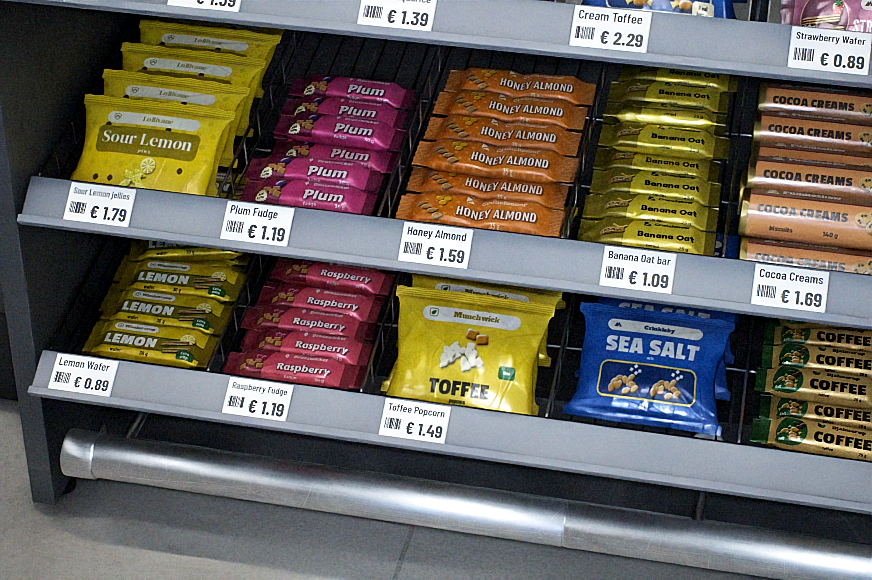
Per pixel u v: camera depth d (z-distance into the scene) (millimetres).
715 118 1717
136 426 1749
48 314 1701
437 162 1644
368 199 1611
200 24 1829
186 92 1700
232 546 1759
